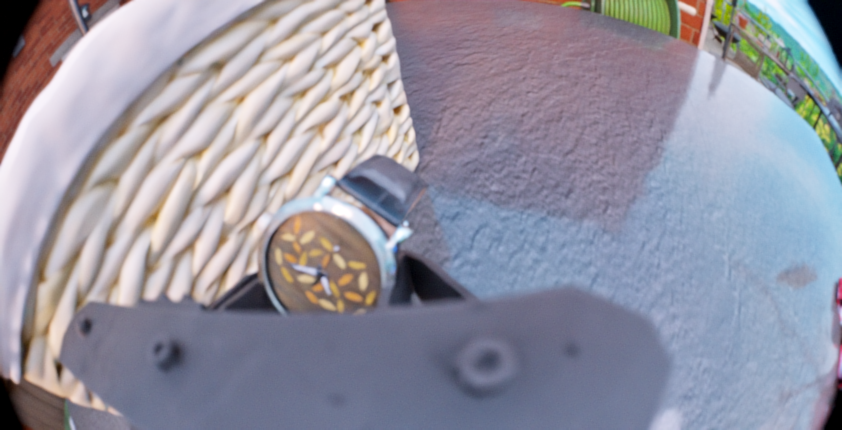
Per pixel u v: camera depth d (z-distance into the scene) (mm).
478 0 518
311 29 103
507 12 453
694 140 224
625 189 210
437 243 215
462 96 306
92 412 151
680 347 137
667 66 309
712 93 266
